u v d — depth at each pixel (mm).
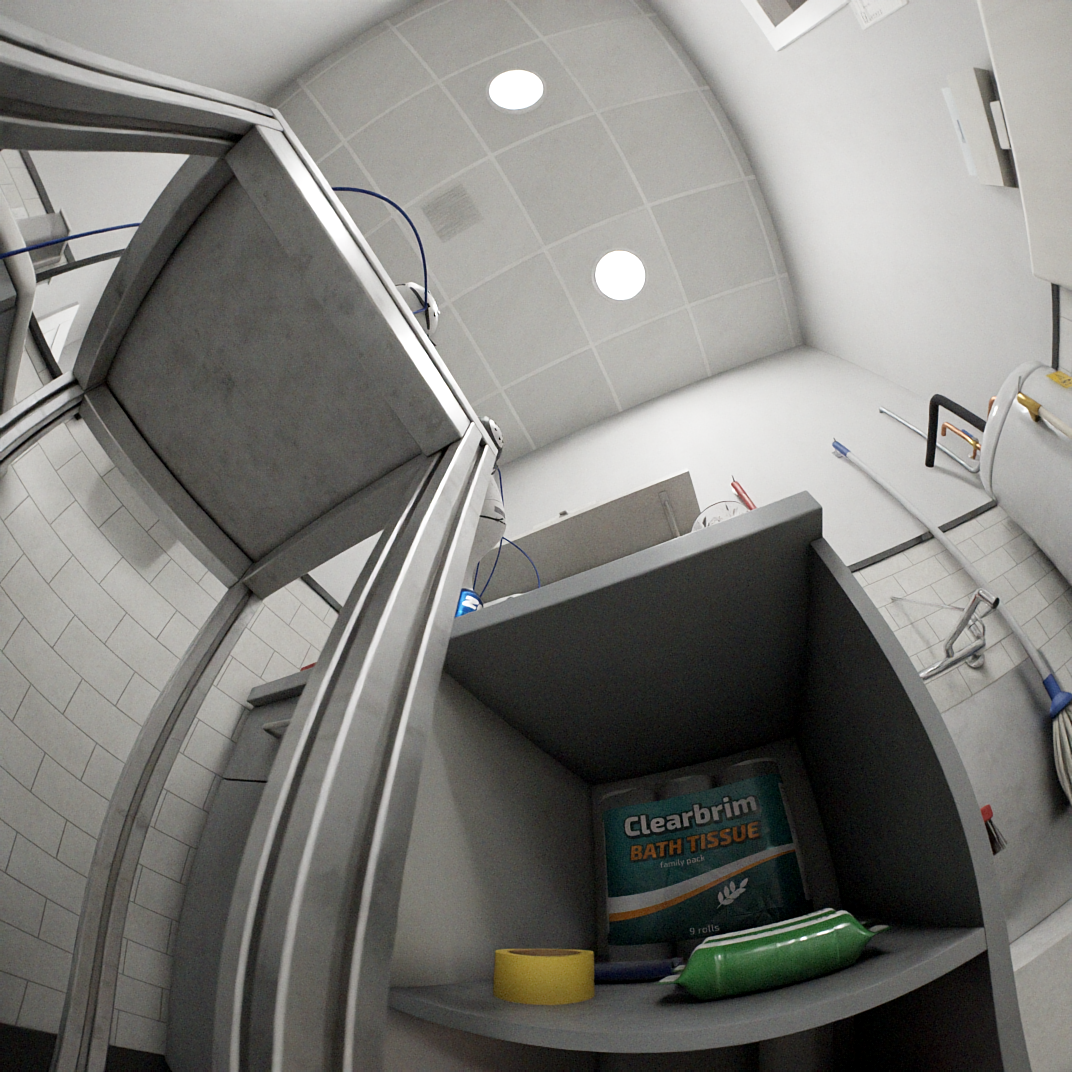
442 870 341
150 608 497
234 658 640
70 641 328
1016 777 305
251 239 190
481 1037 236
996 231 283
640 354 2021
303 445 319
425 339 269
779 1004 120
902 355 1079
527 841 502
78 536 376
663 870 478
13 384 137
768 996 142
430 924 288
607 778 770
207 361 253
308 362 268
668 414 1942
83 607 367
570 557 1306
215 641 340
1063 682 307
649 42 721
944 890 120
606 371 2100
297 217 164
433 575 197
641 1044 123
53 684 276
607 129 1175
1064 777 194
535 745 642
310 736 116
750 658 470
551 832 572
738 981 164
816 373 1563
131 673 427
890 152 434
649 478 1588
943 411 966
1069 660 313
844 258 1088
